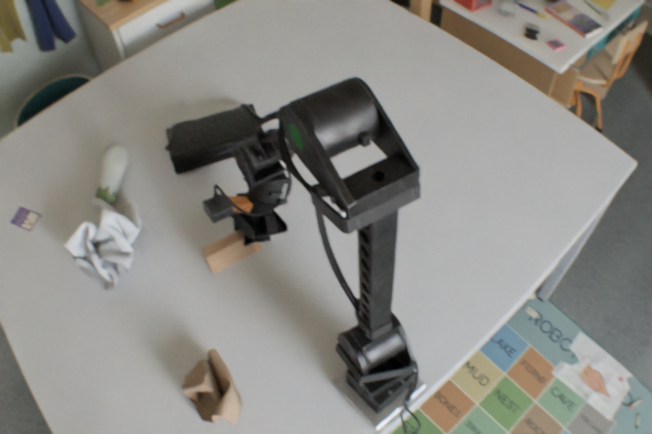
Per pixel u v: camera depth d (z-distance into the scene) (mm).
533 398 1620
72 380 940
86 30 1887
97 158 1274
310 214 1139
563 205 1119
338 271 682
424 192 1158
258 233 978
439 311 995
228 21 1582
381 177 513
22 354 972
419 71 1393
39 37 1693
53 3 1617
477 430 1577
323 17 1563
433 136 1252
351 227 503
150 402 915
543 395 1621
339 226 508
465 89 1346
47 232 1150
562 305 1811
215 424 890
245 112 1247
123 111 1369
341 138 510
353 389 903
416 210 1131
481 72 1385
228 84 1399
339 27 1527
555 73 1536
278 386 928
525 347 1728
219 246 1026
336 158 1225
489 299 1002
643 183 2112
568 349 1707
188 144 1192
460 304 1001
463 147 1228
